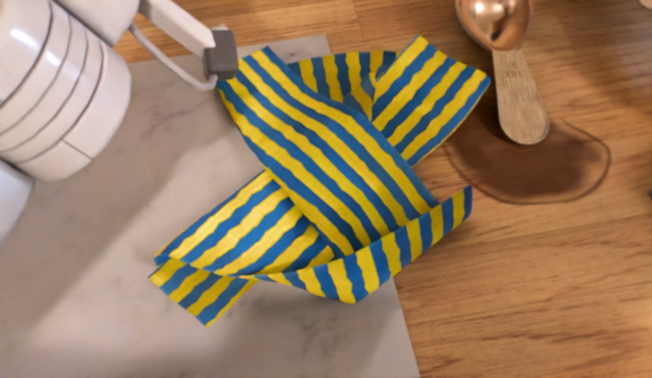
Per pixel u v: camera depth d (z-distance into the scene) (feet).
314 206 1.636
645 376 1.519
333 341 1.556
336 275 1.502
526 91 1.832
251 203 1.674
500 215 1.704
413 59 1.852
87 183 1.751
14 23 0.933
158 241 1.674
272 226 1.655
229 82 1.847
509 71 1.845
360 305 1.595
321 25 1.992
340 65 1.914
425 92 1.825
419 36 1.879
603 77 1.897
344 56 1.929
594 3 2.021
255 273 1.562
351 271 1.503
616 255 1.652
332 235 1.606
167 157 1.785
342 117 1.755
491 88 1.883
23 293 1.616
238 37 1.974
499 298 1.605
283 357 1.540
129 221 1.700
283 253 1.631
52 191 1.741
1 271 1.642
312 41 1.958
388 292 1.609
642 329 1.568
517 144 1.797
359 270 1.508
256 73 1.890
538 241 1.671
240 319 1.582
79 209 1.717
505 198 1.726
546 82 1.891
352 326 1.572
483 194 1.732
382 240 1.497
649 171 1.758
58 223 1.699
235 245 1.615
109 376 1.524
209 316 1.565
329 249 1.653
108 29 1.100
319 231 1.615
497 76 1.837
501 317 1.584
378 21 1.997
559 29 1.977
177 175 1.759
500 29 1.963
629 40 1.956
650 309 1.589
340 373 1.523
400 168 1.721
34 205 1.723
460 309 1.594
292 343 1.555
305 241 1.654
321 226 1.618
